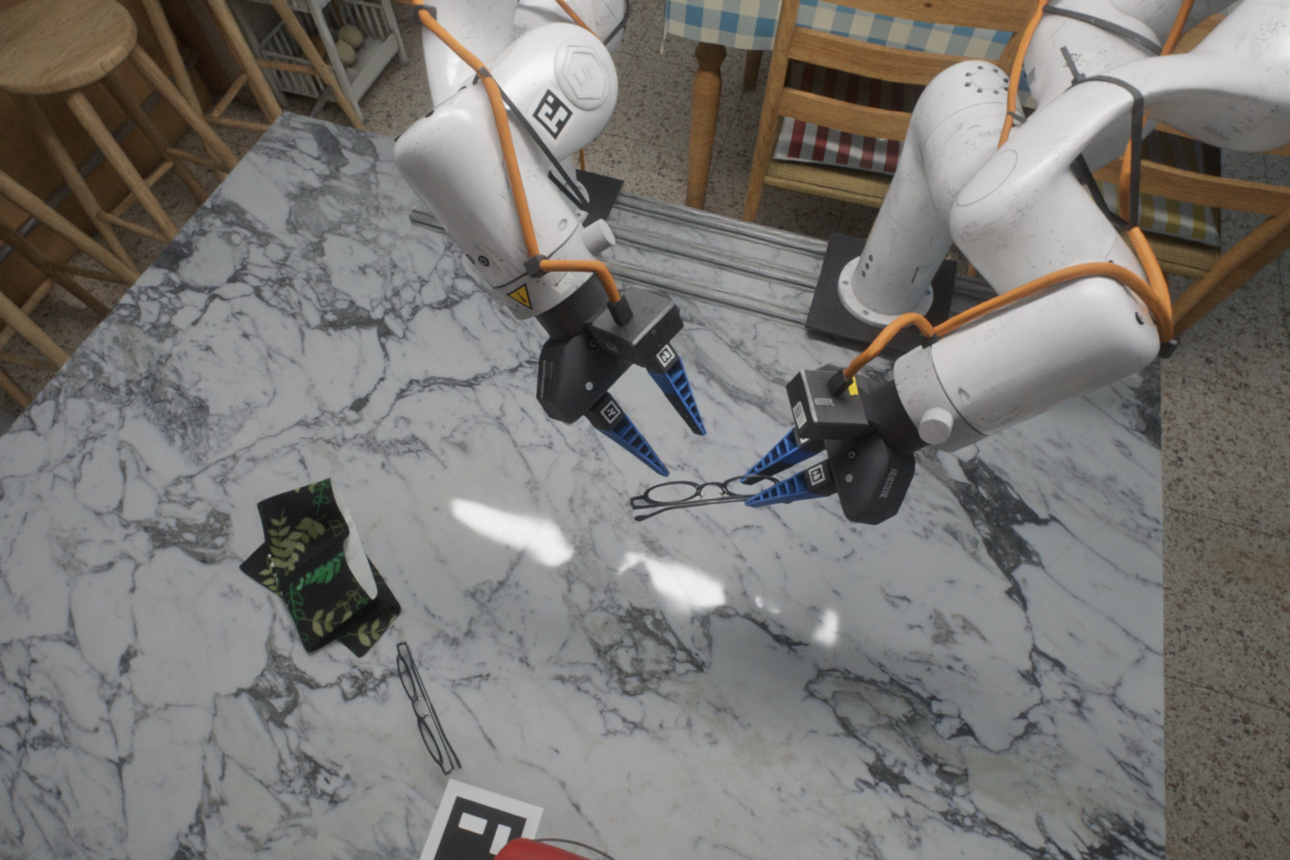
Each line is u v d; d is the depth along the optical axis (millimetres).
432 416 885
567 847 667
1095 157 607
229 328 946
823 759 705
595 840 670
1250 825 1311
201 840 668
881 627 766
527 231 425
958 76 682
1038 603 780
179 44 2062
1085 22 586
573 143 448
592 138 461
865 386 505
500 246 435
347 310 961
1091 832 677
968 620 771
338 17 2326
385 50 2199
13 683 732
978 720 723
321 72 1894
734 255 986
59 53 1321
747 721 721
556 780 694
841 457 508
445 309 963
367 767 698
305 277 988
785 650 754
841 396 459
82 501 828
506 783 692
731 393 904
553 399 488
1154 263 436
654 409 892
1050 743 713
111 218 1644
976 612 775
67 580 784
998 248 438
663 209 1026
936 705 729
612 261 979
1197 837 1301
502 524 818
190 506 826
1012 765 703
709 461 859
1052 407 425
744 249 1018
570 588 784
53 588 779
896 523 823
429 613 770
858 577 792
